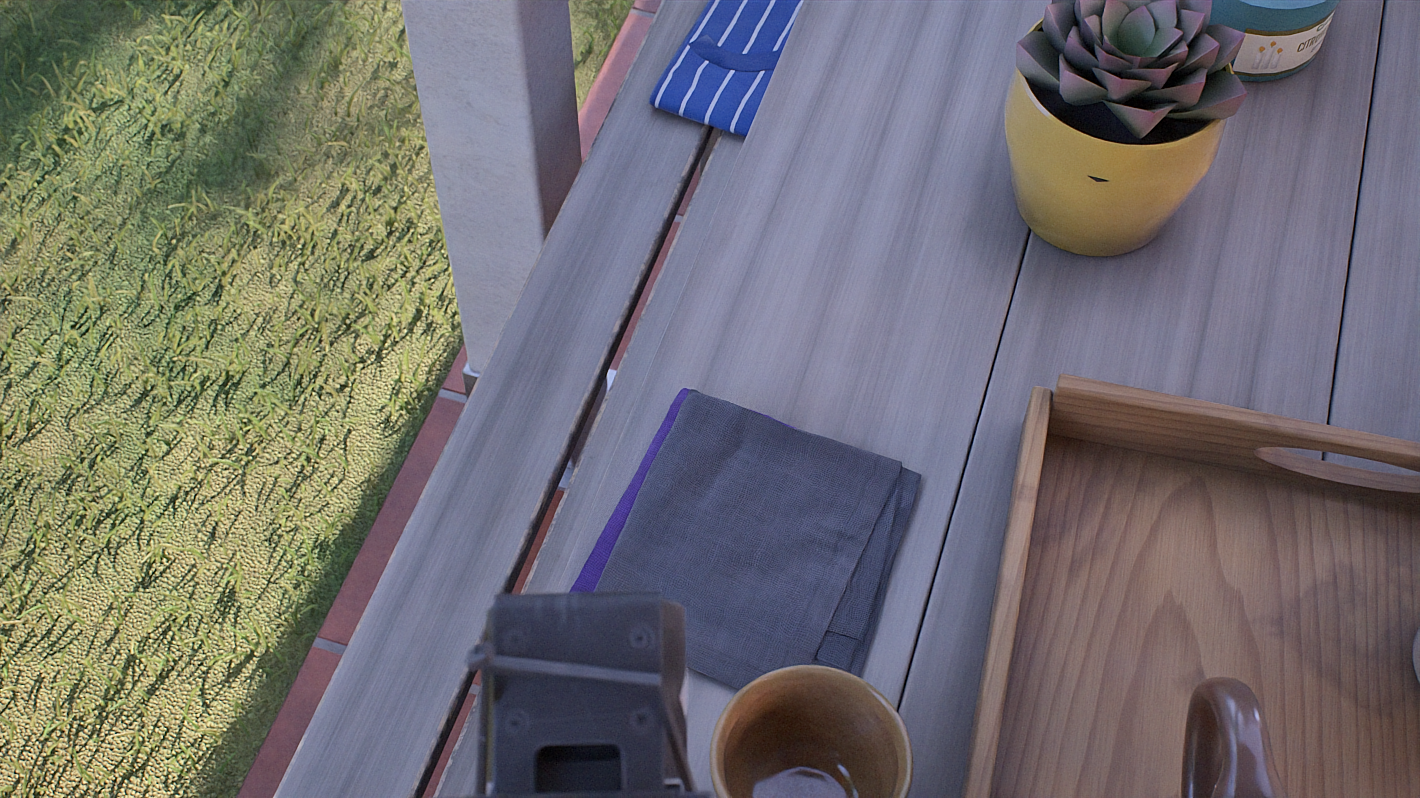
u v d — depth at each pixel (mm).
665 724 461
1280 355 859
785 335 864
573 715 462
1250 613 767
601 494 809
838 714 707
